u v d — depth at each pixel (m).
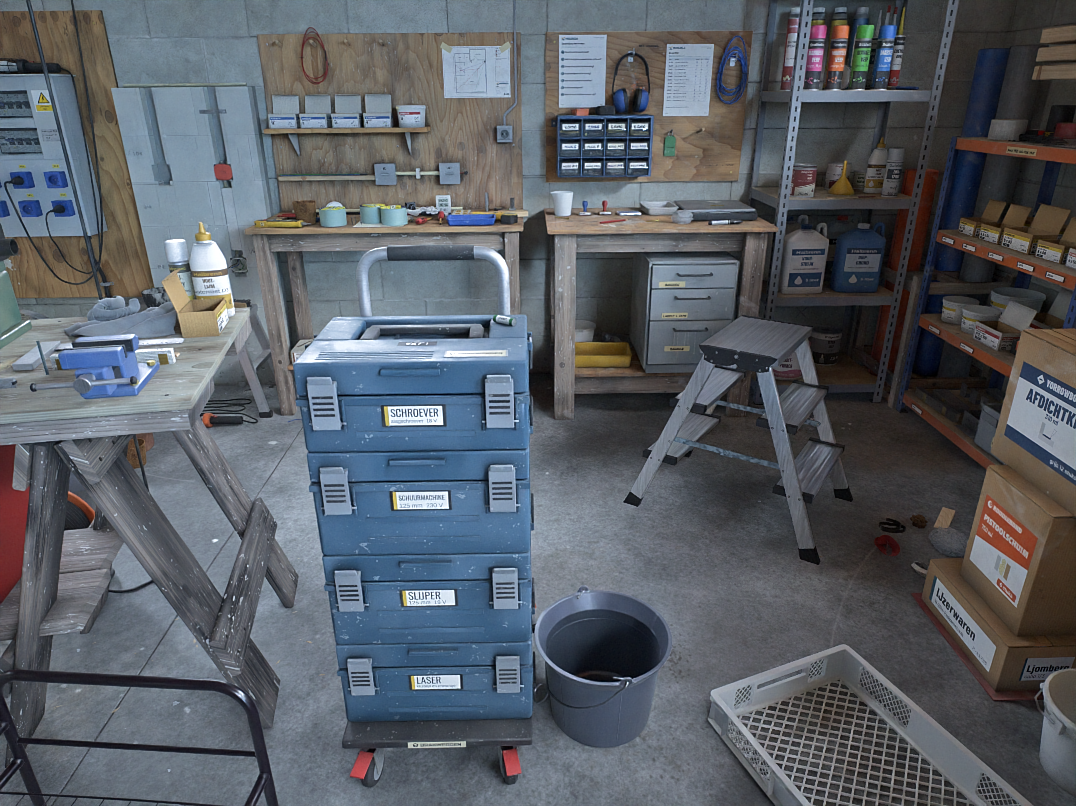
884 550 2.319
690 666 1.858
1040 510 1.647
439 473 1.296
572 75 3.232
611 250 3.013
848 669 1.788
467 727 1.517
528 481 1.313
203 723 1.700
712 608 2.067
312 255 3.551
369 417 1.250
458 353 1.246
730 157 3.384
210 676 1.838
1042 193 2.968
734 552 2.319
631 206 3.484
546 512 2.550
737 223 2.989
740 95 3.266
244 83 3.214
